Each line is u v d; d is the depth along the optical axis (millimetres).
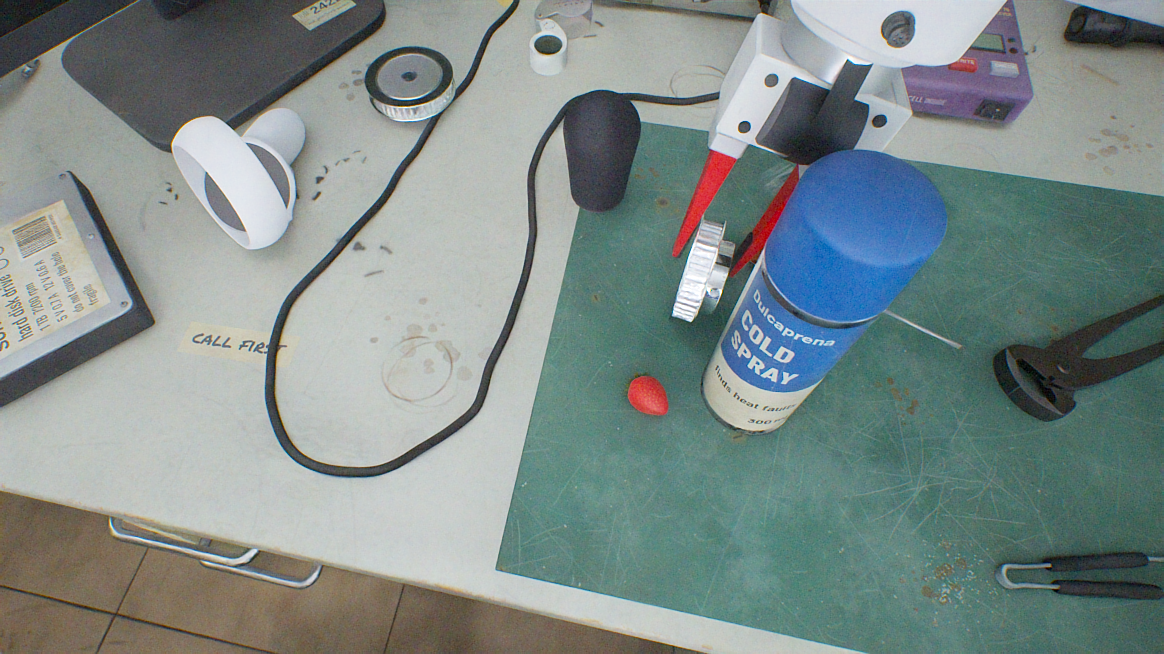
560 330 430
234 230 457
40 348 400
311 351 427
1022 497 374
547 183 495
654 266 454
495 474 386
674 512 371
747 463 385
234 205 397
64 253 435
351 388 414
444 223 477
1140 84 541
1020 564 356
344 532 370
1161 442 389
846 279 244
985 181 489
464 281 452
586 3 560
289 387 414
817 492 376
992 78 495
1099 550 359
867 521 368
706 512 371
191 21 572
